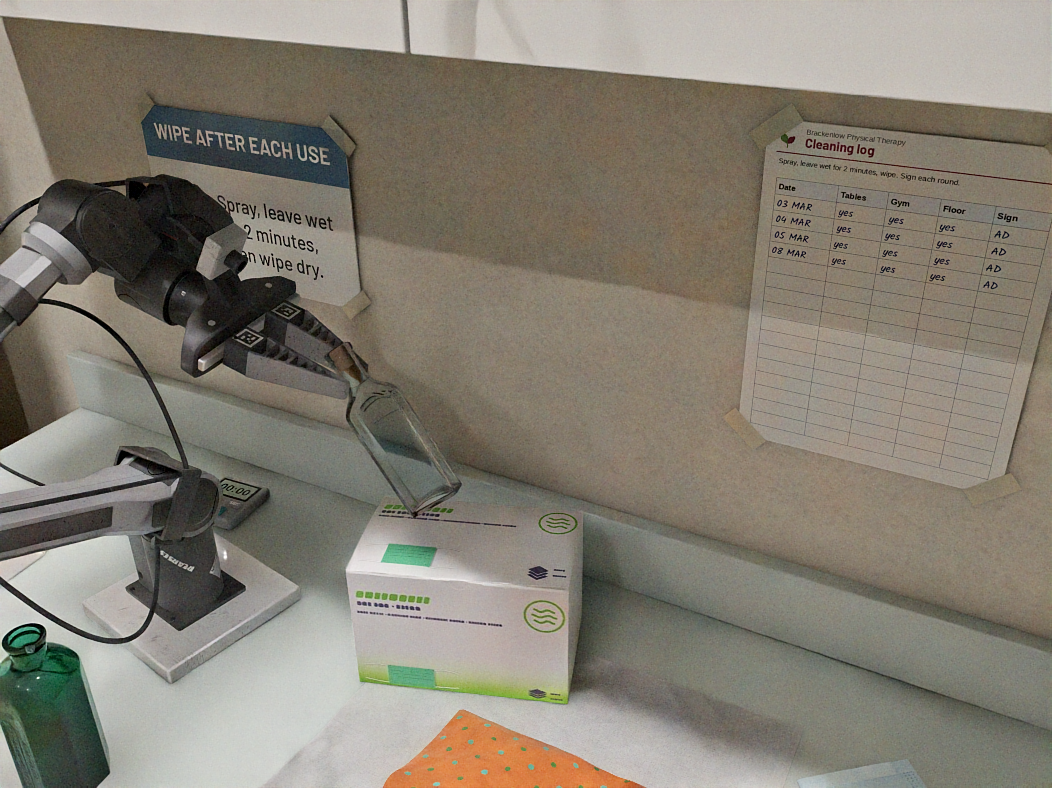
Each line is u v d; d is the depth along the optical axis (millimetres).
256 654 945
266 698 896
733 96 773
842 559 904
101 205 773
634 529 977
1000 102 394
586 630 966
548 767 800
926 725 857
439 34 503
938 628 859
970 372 771
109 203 779
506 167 900
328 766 828
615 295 902
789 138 761
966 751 832
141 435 1300
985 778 808
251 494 1149
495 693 889
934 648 869
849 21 408
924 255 750
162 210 830
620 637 957
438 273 991
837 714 869
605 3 454
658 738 848
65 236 764
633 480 983
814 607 912
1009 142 693
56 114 1168
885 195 745
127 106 1104
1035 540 807
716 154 799
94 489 860
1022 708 852
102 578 1047
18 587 1037
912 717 865
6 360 1453
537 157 880
